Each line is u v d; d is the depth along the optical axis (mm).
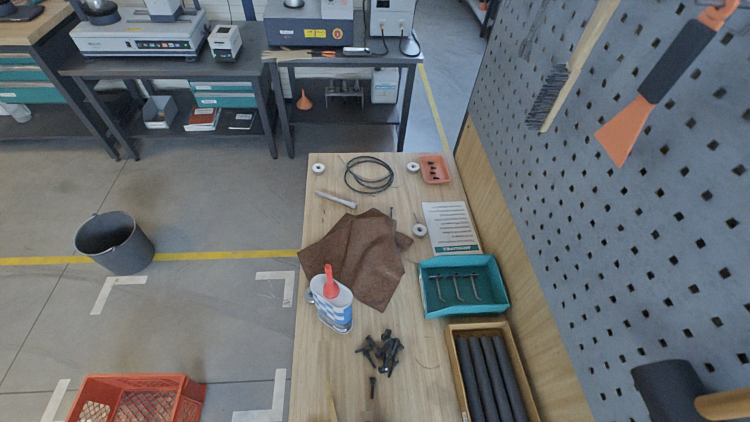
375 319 832
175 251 1957
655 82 360
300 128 2717
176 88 2743
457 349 772
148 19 1879
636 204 435
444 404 720
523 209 718
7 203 2127
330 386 733
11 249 1920
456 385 734
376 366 763
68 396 1473
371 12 1906
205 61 1928
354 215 1015
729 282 329
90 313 1709
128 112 2521
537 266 670
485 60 891
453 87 3200
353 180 1128
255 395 1508
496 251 894
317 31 1833
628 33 440
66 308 1719
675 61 337
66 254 1915
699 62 352
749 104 308
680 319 380
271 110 2522
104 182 2271
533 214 680
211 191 2258
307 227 999
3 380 1500
